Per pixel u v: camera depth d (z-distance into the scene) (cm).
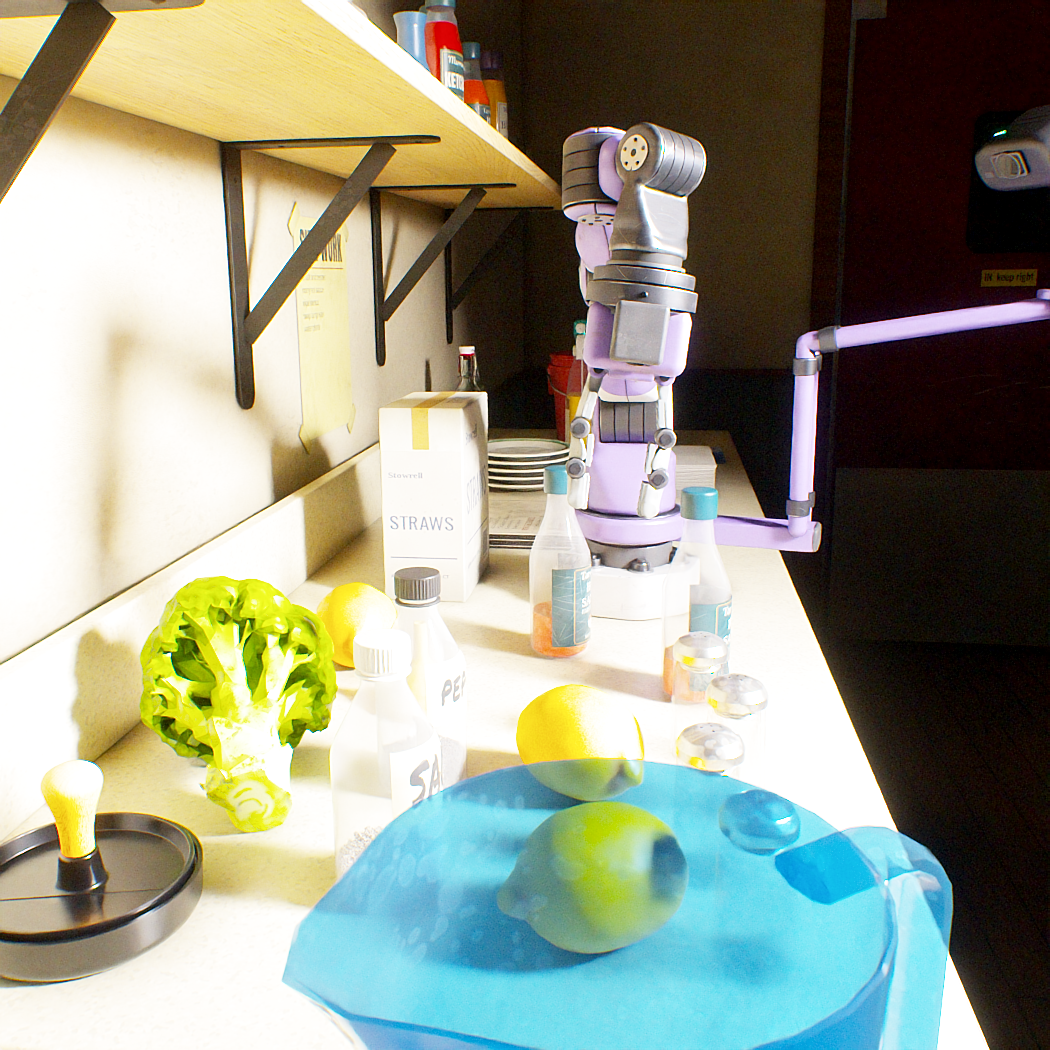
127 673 81.5
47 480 78.2
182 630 71.5
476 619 108.1
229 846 65.3
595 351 65.4
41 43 62.1
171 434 97.9
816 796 70.6
